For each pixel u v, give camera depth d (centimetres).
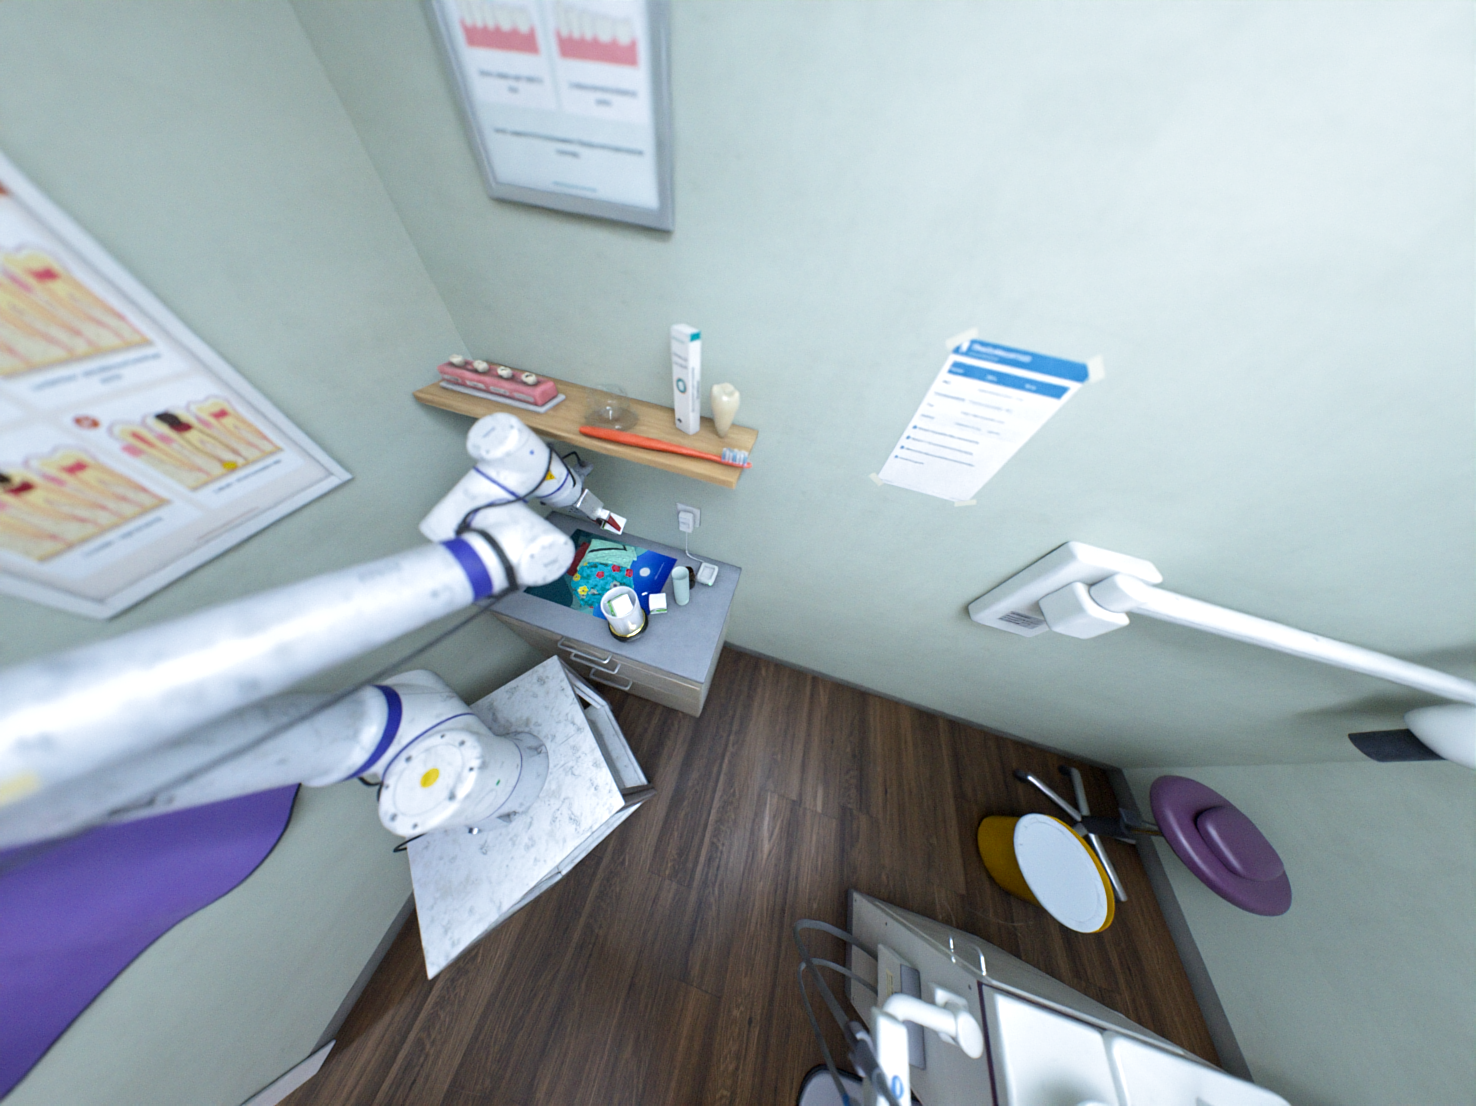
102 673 21.7
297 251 46.9
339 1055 87.8
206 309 41.0
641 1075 92.2
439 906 61.7
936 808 143.0
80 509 36.2
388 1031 91.3
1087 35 28.4
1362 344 37.3
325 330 52.0
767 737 153.3
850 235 42.8
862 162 37.7
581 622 93.0
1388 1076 81.2
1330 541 54.2
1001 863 123.8
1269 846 96.3
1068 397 49.4
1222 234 34.4
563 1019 96.7
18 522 33.1
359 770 51.4
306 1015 80.0
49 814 27.5
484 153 45.5
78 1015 44.5
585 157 43.4
